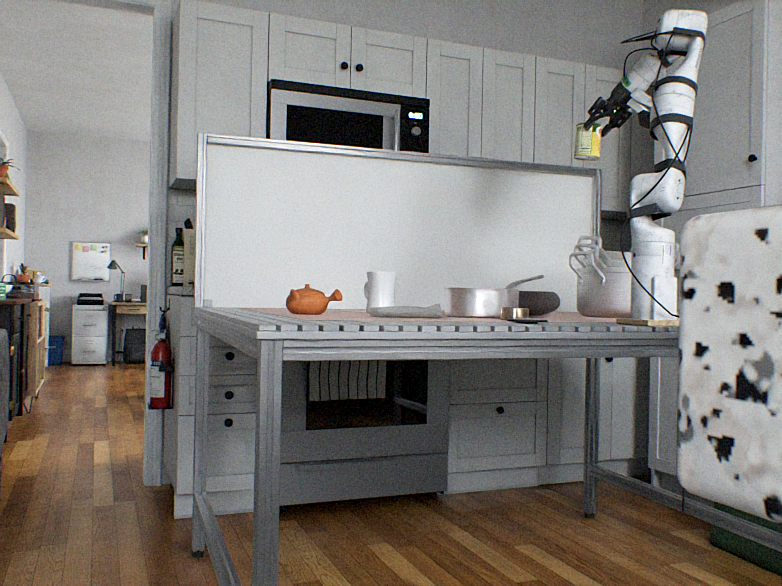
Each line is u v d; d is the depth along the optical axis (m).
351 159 2.700
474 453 3.311
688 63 1.678
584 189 3.040
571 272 3.020
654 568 2.456
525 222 2.947
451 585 2.277
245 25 3.196
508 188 2.920
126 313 8.520
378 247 2.737
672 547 2.668
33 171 8.771
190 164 3.107
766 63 2.887
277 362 1.311
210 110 3.144
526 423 3.411
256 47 3.208
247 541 2.639
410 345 1.397
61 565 2.375
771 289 0.085
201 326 2.337
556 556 2.551
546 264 2.980
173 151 3.222
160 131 3.365
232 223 2.555
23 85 6.802
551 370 3.451
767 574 2.423
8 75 6.489
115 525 2.786
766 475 0.085
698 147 3.196
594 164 3.875
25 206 8.741
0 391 2.481
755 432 0.087
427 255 2.803
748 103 2.954
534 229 2.961
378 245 2.736
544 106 3.758
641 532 2.833
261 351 1.301
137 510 2.981
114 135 8.943
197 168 2.486
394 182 2.757
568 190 3.014
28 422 4.862
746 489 0.088
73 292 8.941
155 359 2.963
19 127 7.945
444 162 2.794
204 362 2.477
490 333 1.443
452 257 2.839
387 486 3.093
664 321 1.599
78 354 8.450
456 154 3.582
